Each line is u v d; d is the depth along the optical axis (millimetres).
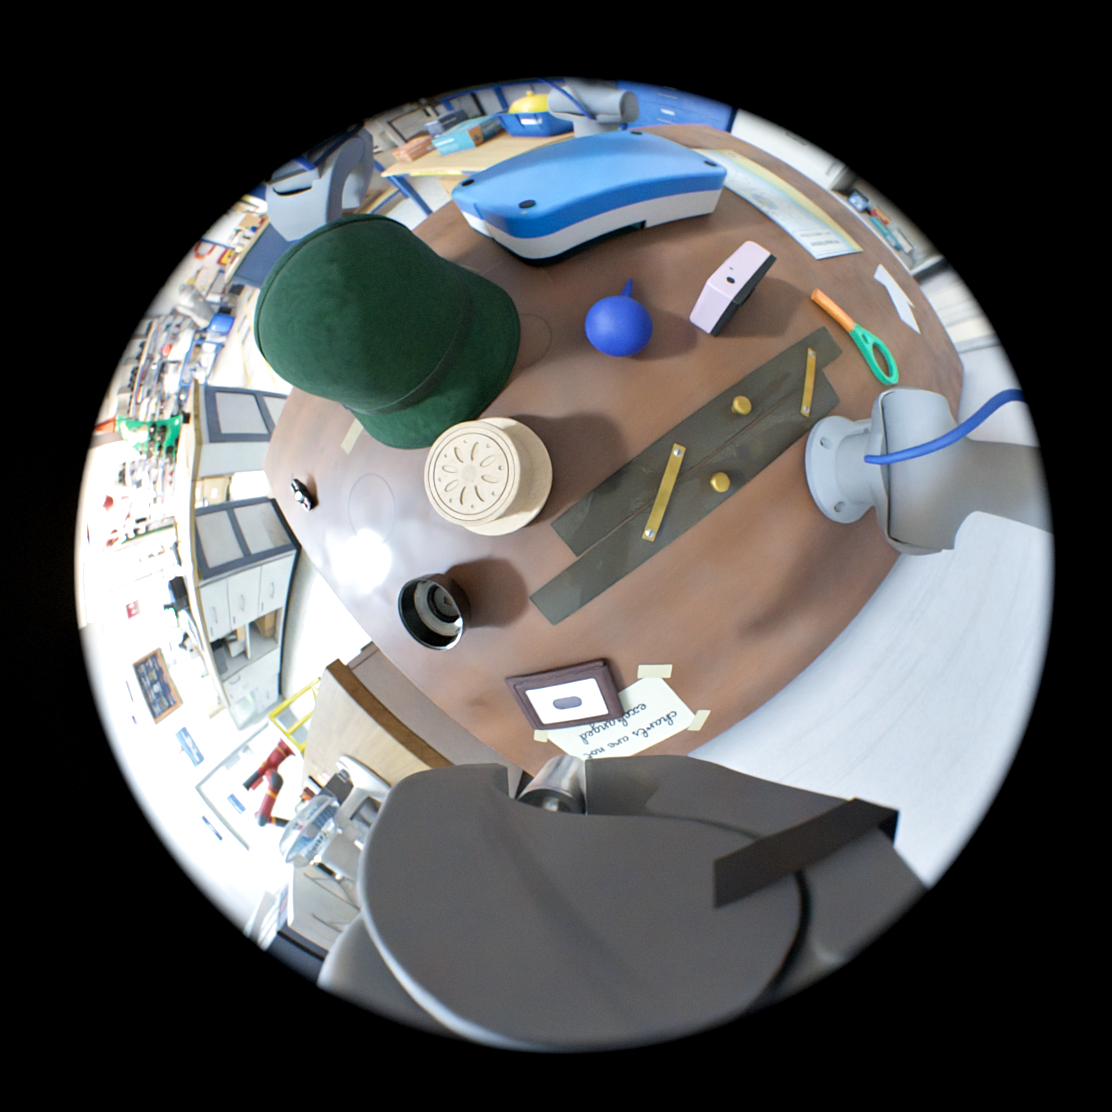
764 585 221
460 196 84
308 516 275
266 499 1234
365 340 100
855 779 101
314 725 446
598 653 261
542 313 184
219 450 438
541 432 216
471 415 213
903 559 179
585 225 119
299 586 1522
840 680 191
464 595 240
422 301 106
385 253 66
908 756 65
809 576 210
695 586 231
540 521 235
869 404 146
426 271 94
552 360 197
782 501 199
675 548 225
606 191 79
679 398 192
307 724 2241
